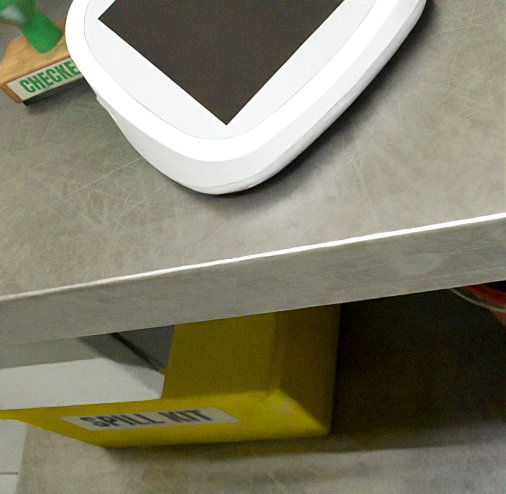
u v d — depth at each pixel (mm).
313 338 947
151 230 351
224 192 332
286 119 319
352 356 1015
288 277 326
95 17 333
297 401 884
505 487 852
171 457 1062
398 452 928
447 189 294
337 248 306
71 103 424
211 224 337
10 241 392
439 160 302
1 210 407
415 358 975
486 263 302
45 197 395
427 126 312
